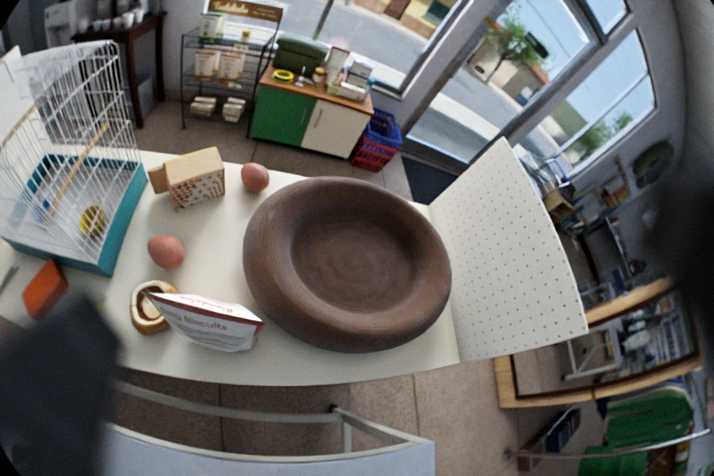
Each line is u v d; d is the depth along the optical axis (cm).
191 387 73.3
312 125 142.5
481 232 53.9
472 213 57.2
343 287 43.8
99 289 25.4
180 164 35.6
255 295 34.1
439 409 116.0
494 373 145.3
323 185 45.6
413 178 207.5
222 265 39.8
